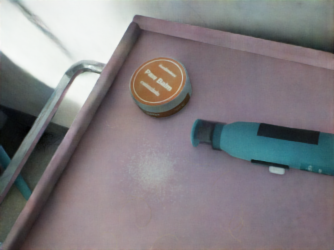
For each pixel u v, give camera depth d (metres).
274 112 0.446
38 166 1.479
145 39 0.535
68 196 0.459
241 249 0.391
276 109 0.447
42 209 0.460
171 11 0.569
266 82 0.465
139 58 0.524
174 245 0.408
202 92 0.479
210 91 0.477
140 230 0.423
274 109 0.448
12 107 1.470
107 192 0.450
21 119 1.554
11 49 0.960
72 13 0.690
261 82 0.467
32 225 0.454
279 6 0.474
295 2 0.458
